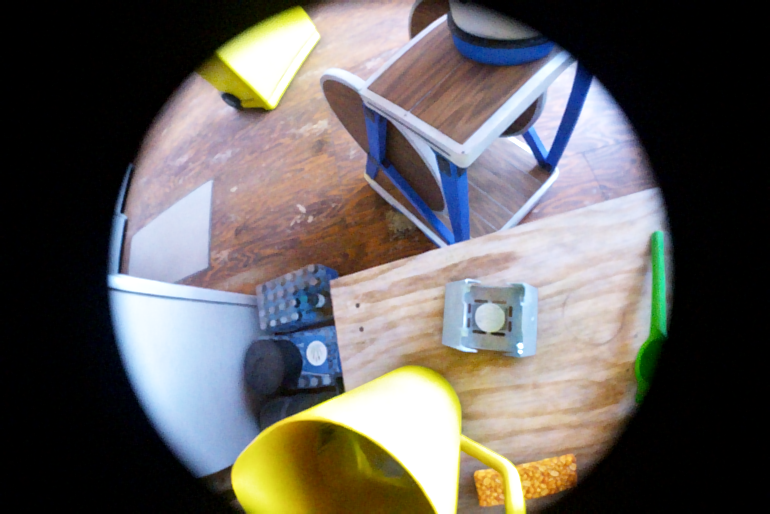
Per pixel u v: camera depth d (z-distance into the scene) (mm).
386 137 641
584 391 253
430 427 154
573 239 286
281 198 1541
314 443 198
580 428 246
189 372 836
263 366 934
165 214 2015
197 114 2227
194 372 855
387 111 377
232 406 962
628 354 243
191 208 1869
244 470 137
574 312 272
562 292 280
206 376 897
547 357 273
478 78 330
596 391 248
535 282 292
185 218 1874
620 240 267
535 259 297
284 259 1440
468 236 712
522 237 307
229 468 1013
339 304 371
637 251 258
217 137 1962
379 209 1298
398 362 327
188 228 1830
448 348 311
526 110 703
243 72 1431
